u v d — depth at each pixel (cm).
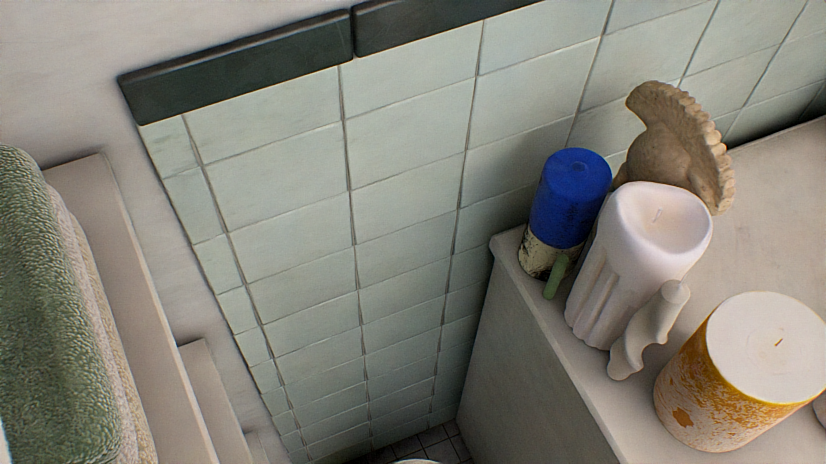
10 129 54.5
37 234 44.2
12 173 45.8
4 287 42.7
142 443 46.1
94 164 57.9
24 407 39.7
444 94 69.3
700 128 68.6
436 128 73.2
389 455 163.7
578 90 77.1
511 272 89.8
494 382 119.9
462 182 83.9
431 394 145.4
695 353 71.3
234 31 54.8
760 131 102.3
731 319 69.7
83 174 57.5
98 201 56.5
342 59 60.0
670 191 70.8
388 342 114.7
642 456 80.3
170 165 63.2
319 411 128.9
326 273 89.1
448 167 79.9
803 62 90.5
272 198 72.5
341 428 141.7
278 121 63.7
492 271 100.3
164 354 51.4
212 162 65.2
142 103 55.9
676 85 83.8
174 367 51.0
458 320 118.2
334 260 87.2
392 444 164.7
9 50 49.1
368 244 87.2
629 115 85.3
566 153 76.2
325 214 78.4
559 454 103.6
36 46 49.6
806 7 80.5
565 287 88.6
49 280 42.9
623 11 69.1
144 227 69.9
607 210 68.4
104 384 41.2
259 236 77.2
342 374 118.5
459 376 142.6
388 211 82.7
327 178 73.2
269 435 131.5
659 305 67.7
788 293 88.4
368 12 56.9
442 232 91.7
